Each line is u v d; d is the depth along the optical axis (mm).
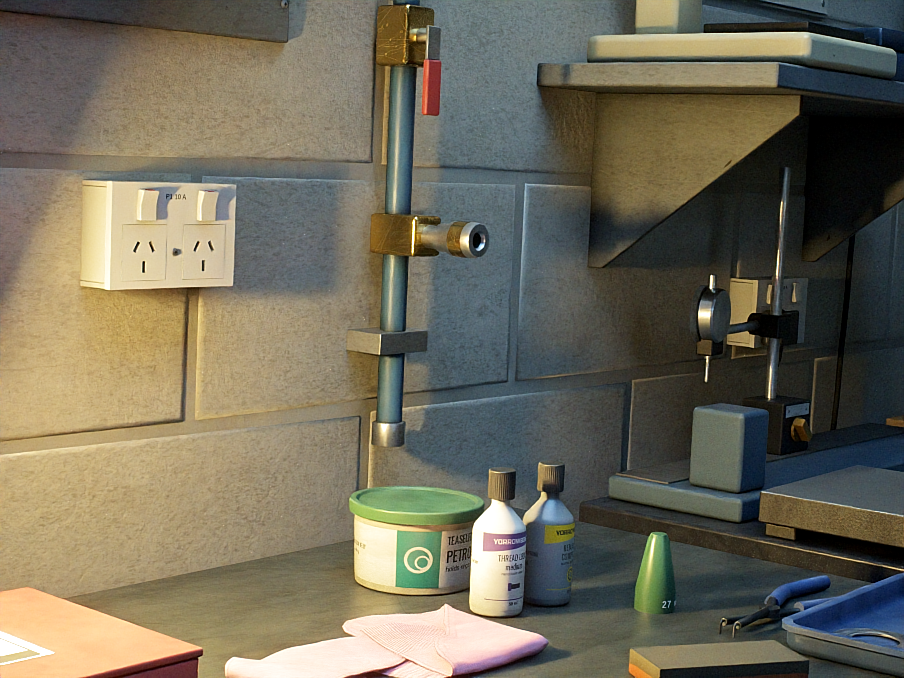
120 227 1160
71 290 1175
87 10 1155
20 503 1160
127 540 1238
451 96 1469
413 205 1445
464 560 1205
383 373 1399
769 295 1862
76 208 1172
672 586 1174
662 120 1586
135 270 1174
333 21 1349
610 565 1310
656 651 1022
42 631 923
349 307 1396
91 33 1167
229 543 1318
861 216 1933
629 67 1492
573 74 1532
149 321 1233
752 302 1851
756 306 1848
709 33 1496
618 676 1020
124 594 1157
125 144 1200
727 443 1515
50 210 1155
